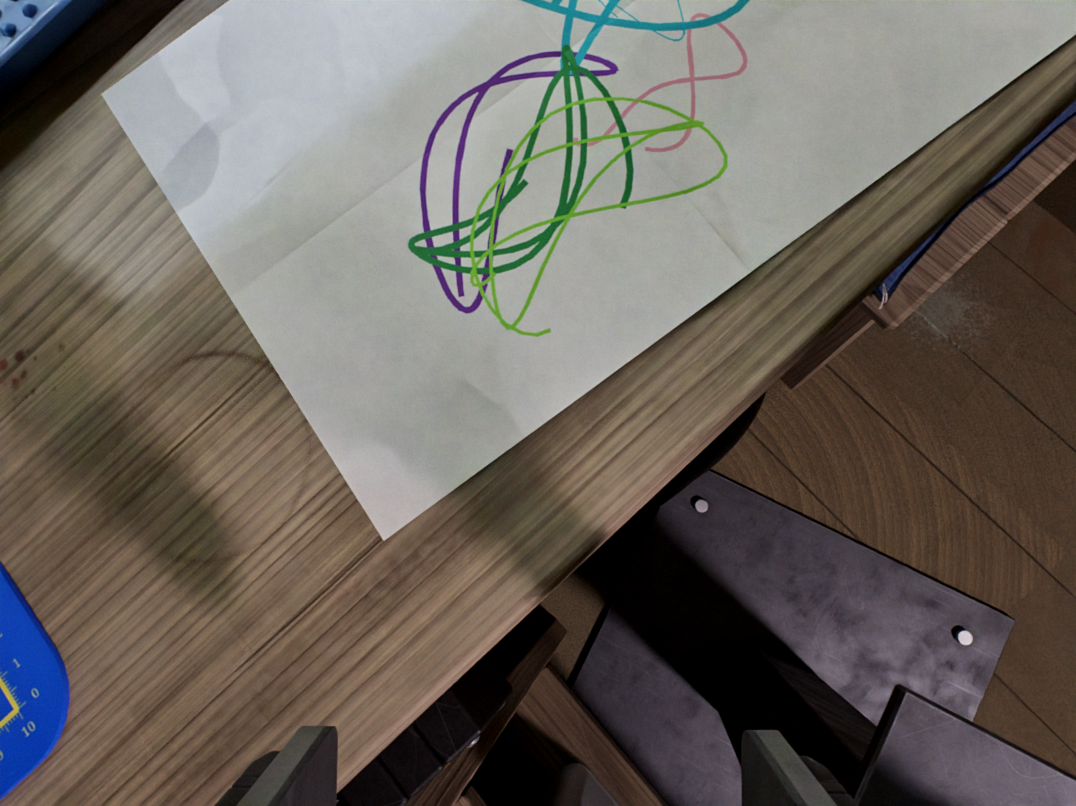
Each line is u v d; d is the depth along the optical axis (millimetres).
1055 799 304
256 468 200
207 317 210
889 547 970
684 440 186
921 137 191
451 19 216
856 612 949
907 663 930
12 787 191
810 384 1021
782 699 699
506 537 187
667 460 186
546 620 1011
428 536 190
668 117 202
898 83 195
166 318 212
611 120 204
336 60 219
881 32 198
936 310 1017
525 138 206
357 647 187
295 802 128
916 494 977
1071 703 909
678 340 191
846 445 1000
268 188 214
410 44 217
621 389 191
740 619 966
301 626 190
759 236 192
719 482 1001
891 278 604
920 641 933
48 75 233
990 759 310
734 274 191
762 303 190
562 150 204
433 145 210
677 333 191
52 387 213
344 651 188
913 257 606
